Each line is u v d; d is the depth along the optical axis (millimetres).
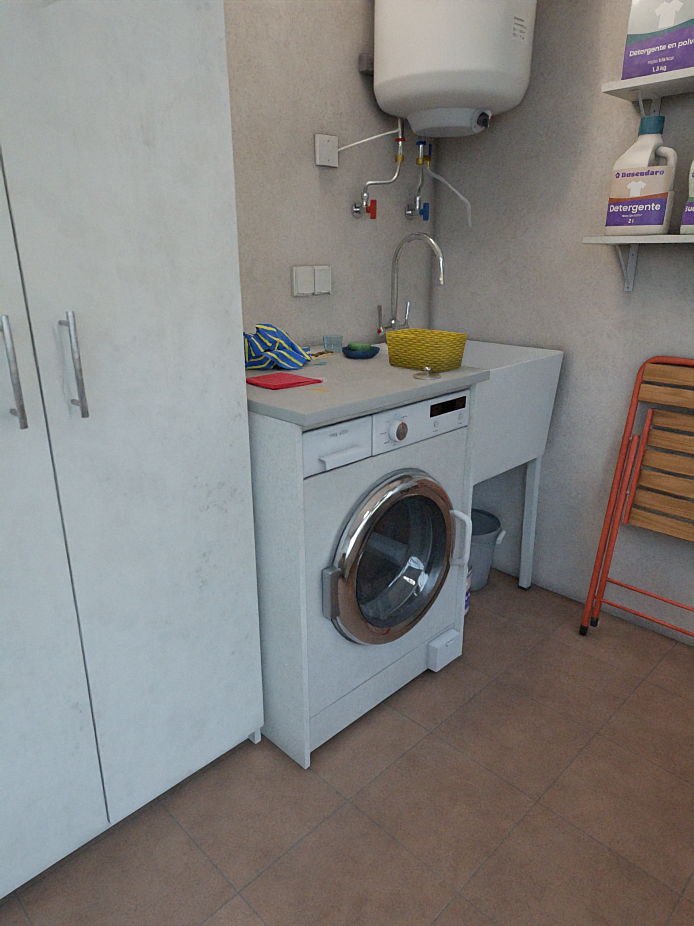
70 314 989
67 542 1118
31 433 1032
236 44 1623
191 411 1232
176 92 1071
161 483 1222
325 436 1337
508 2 1629
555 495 2215
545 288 2066
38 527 1075
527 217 2054
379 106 1887
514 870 1295
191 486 1272
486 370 1641
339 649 1547
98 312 1062
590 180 1893
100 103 993
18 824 1180
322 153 1869
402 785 1492
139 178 1060
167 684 1346
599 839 1362
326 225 1960
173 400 1199
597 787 1489
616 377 1972
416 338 1611
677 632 2028
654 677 1862
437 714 1713
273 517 1384
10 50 897
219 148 1148
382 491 1473
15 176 935
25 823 1190
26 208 954
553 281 2042
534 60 1929
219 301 1219
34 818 1200
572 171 1923
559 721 1690
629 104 1777
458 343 1620
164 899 1241
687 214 1627
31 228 964
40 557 1090
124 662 1258
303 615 1403
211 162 1143
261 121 1721
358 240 2068
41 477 1059
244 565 1421
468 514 1798
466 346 2294
